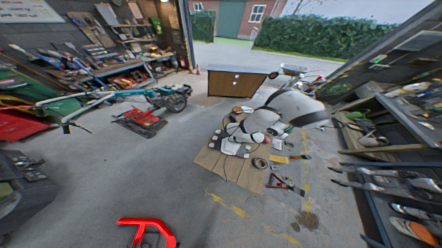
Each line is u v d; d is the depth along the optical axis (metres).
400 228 0.903
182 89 1.899
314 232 1.021
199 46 6.748
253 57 5.434
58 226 0.977
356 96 2.201
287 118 0.312
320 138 1.847
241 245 0.943
